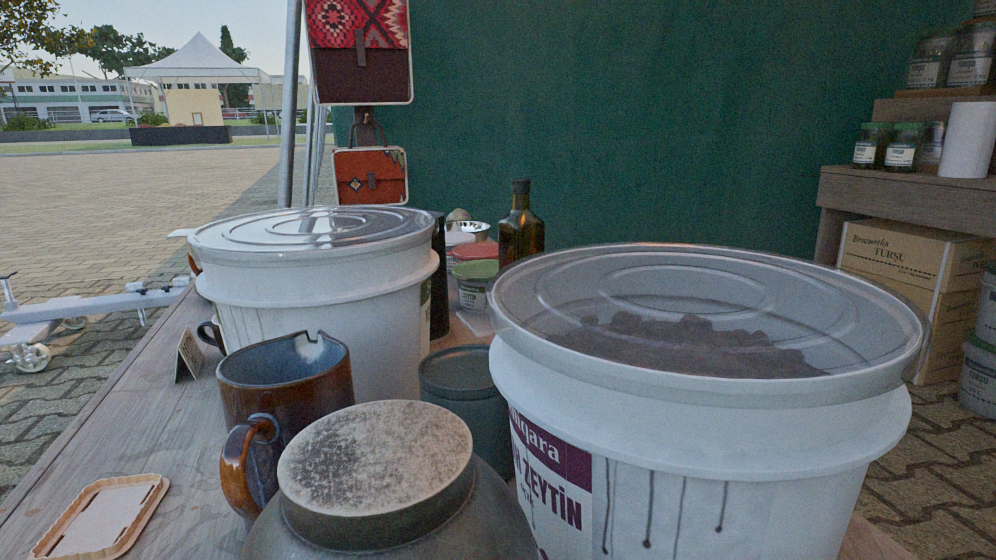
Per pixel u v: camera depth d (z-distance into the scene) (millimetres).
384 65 1496
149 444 599
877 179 1914
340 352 454
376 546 216
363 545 215
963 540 1236
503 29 1813
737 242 2344
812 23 2141
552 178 2023
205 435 614
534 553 266
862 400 270
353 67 1474
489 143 1914
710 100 2097
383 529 215
